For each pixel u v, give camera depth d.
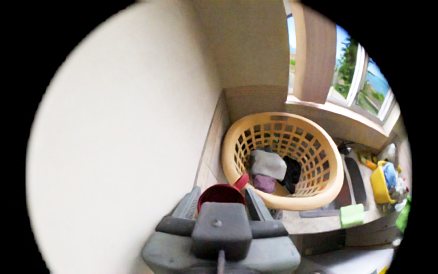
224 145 0.404
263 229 0.080
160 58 0.096
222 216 0.065
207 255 0.053
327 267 0.427
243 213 0.068
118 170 0.085
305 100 0.385
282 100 0.439
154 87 0.109
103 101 0.052
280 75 0.327
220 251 0.050
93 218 0.054
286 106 0.454
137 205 0.108
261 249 0.060
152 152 0.130
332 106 0.360
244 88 0.434
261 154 0.526
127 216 0.093
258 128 0.657
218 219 0.062
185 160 0.210
